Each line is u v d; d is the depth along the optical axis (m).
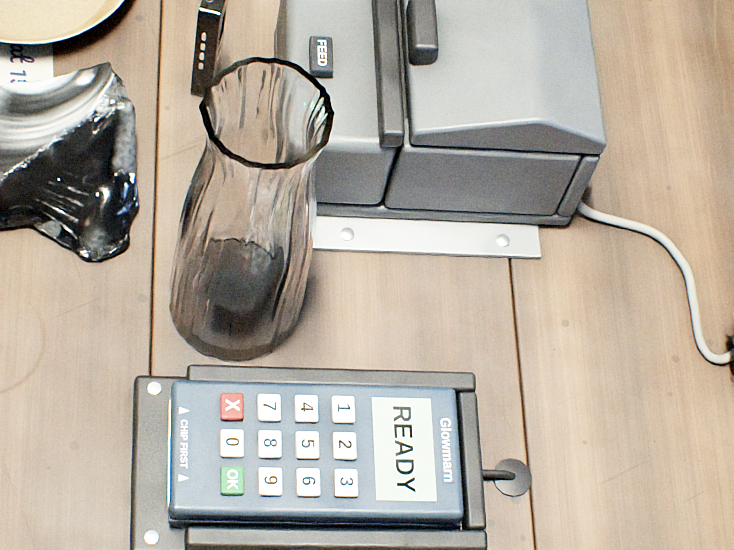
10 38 1.047
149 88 1.053
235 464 0.896
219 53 1.033
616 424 0.990
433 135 0.949
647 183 1.079
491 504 0.953
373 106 0.969
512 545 0.943
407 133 0.964
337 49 0.985
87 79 0.997
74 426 0.935
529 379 0.996
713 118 1.114
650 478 0.977
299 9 0.995
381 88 0.959
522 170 0.984
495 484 0.957
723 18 1.158
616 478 0.973
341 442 0.907
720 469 0.987
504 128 0.945
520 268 1.032
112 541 0.906
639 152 1.090
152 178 1.021
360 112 0.966
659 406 1.001
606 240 1.052
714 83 1.129
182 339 0.972
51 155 0.980
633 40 1.135
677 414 1.000
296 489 0.894
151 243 1.000
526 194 1.009
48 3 1.067
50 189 0.980
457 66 0.964
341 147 0.956
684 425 0.997
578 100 0.965
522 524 0.950
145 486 0.910
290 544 0.891
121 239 0.988
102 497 0.917
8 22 1.055
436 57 0.969
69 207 0.982
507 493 0.955
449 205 1.017
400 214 1.024
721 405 1.008
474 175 0.987
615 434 0.987
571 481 0.968
